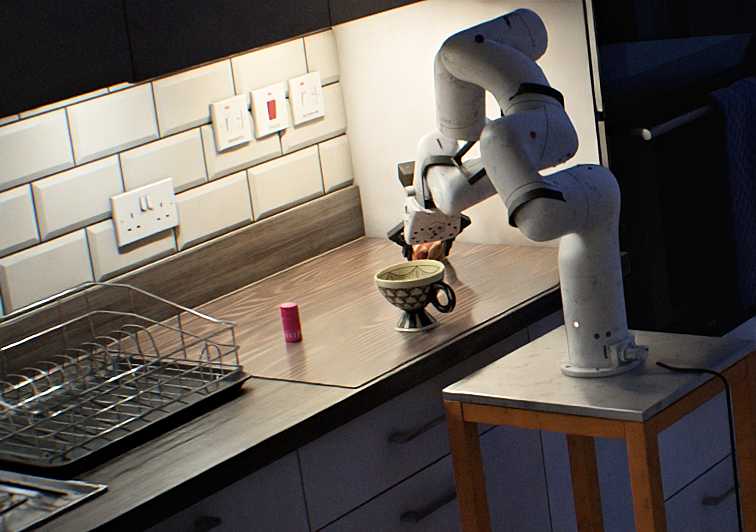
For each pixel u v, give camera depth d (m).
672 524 3.850
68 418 2.973
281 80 3.700
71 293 3.287
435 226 3.577
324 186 3.832
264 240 3.672
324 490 2.962
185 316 3.477
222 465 2.736
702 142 3.809
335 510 2.986
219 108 3.549
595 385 3.030
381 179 3.864
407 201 3.547
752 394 3.172
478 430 3.290
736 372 3.127
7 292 3.162
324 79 3.805
